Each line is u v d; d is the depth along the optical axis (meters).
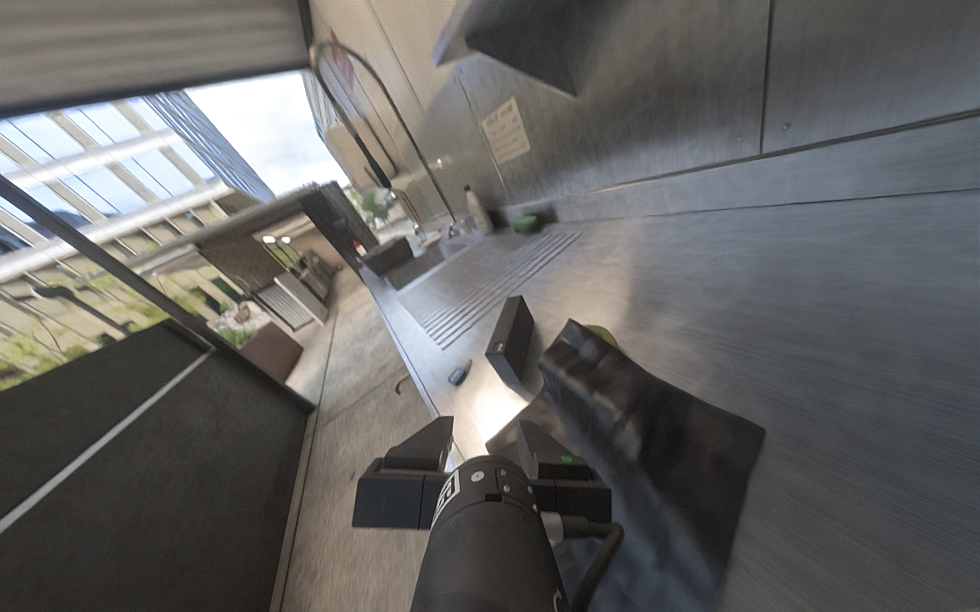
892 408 0.183
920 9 0.266
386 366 2.354
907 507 0.149
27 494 0.772
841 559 0.144
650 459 0.194
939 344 0.200
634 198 0.613
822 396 0.205
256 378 1.993
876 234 0.304
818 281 0.287
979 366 0.182
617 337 0.348
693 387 0.253
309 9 1.323
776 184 0.417
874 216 0.327
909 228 0.292
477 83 0.777
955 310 0.213
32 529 0.727
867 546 0.144
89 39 1.161
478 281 0.743
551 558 0.090
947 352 0.195
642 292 0.400
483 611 0.063
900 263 0.264
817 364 0.224
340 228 5.410
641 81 0.476
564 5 0.489
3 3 0.921
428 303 0.780
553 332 0.414
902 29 0.278
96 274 3.015
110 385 1.150
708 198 0.499
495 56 0.454
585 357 0.295
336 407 2.146
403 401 1.817
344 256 5.551
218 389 1.613
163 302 1.651
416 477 0.137
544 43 0.506
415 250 1.748
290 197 4.630
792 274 0.309
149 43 1.266
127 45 1.232
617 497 0.202
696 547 0.155
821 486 0.169
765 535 0.162
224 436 1.426
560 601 0.075
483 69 0.728
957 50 0.264
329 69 1.636
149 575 0.851
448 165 1.225
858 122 0.333
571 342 0.314
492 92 0.755
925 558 0.134
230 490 1.255
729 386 0.240
